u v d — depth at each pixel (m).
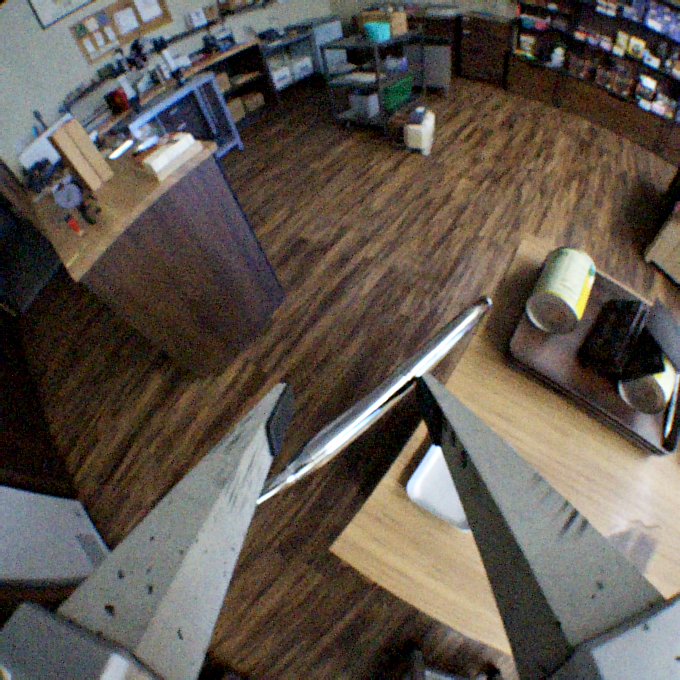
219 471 0.063
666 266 1.271
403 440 1.250
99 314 1.899
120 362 1.665
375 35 1.604
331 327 1.536
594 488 0.312
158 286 0.986
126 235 0.795
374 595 0.983
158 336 1.082
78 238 0.790
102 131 1.696
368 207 1.884
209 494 0.055
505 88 2.567
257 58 2.398
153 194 0.801
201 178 0.908
